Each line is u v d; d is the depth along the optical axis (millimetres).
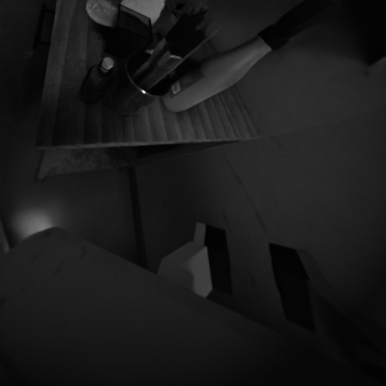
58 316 51
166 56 203
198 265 75
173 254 76
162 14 458
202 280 75
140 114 321
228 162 549
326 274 344
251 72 509
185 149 647
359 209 319
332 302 55
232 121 438
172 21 460
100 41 377
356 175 327
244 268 473
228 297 500
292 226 397
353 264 318
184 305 51
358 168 326
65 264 67
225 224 533
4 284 62
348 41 349
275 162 440
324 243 352
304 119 393
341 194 340
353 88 336
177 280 65
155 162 888
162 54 227
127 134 287
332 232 344
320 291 58
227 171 548
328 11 173
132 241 943
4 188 829
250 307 450
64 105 265
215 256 78
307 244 373
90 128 264
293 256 71
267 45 225
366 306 300
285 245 404
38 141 225
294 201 399
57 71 291
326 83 369
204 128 378
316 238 362
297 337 369
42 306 54
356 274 313
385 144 303
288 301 65
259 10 510
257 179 471
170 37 202
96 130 267
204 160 629
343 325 52
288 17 193
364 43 330
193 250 77
